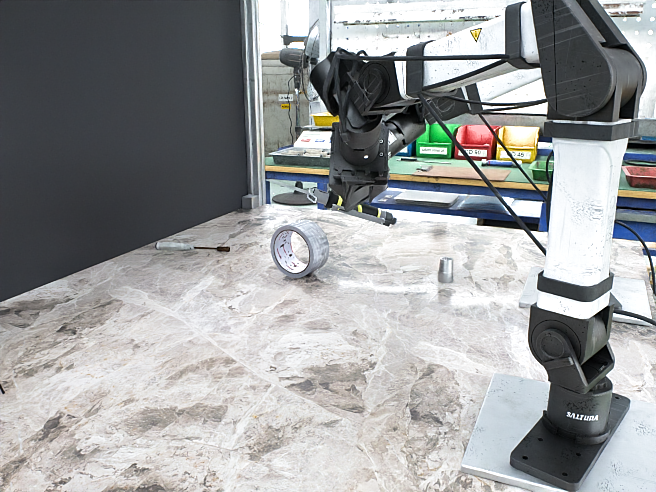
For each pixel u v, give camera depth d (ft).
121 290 3.589
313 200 3.191
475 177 6.606
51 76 3.543
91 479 1.919
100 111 3.934
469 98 3.102
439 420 2.240
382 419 2.250
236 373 2.599
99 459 2.020
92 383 2.517
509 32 1.840
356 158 2.691
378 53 8.953
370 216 3.187
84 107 3.805
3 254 3.389
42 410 2.314
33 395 2.422
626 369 2.606
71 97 3.700
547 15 1.714
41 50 3.456
